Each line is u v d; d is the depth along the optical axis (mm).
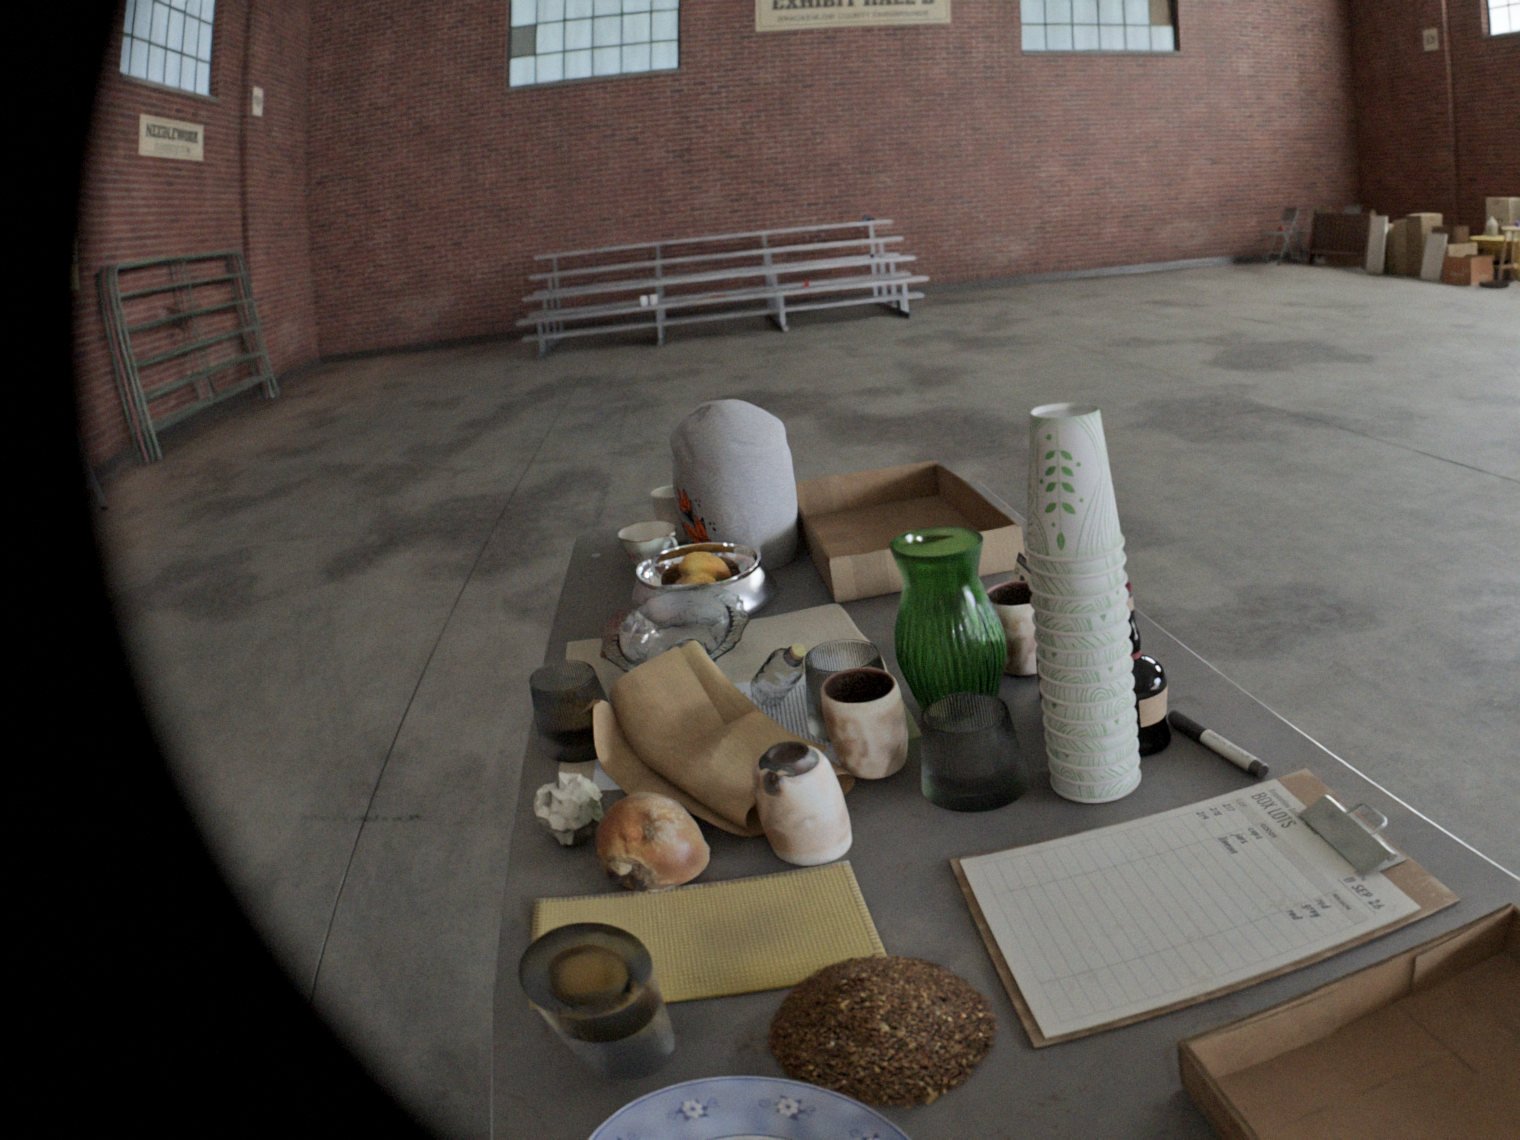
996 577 1326
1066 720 779
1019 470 4578
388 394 7000
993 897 650
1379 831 719
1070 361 7408
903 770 839
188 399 5388
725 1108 390
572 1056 410
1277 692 2409
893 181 12638
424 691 2142
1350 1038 486
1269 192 15202
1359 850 681
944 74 12798
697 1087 399
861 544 1449
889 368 7461
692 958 539
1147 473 4446
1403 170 14957
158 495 3496
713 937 568
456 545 3387
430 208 9802
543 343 8959
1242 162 14941
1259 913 623
